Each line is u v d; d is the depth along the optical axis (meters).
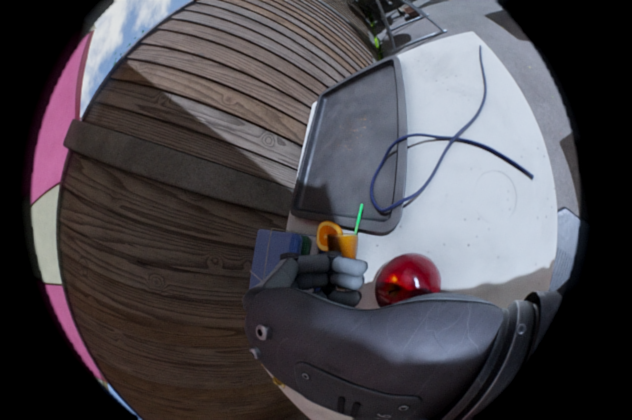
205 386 0.307
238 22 0.455
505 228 0.096
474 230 0.131
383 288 0.151
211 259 0.437
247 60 0.509
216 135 0.455
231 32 0.443
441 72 0.182
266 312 0.053
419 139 0.218
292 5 0.647
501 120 0.102
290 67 0.629
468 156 0.150
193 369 0.312
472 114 0.143
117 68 0.187
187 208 0.409
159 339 0.276
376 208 0.249
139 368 0.161
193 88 0.399
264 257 0.327
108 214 0.250
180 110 0.384
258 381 0.449
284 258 0.119
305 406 0.196
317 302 0.052
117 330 0.177
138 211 0.313
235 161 0.496
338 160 0.357
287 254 0.126
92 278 0.169
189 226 0.405
